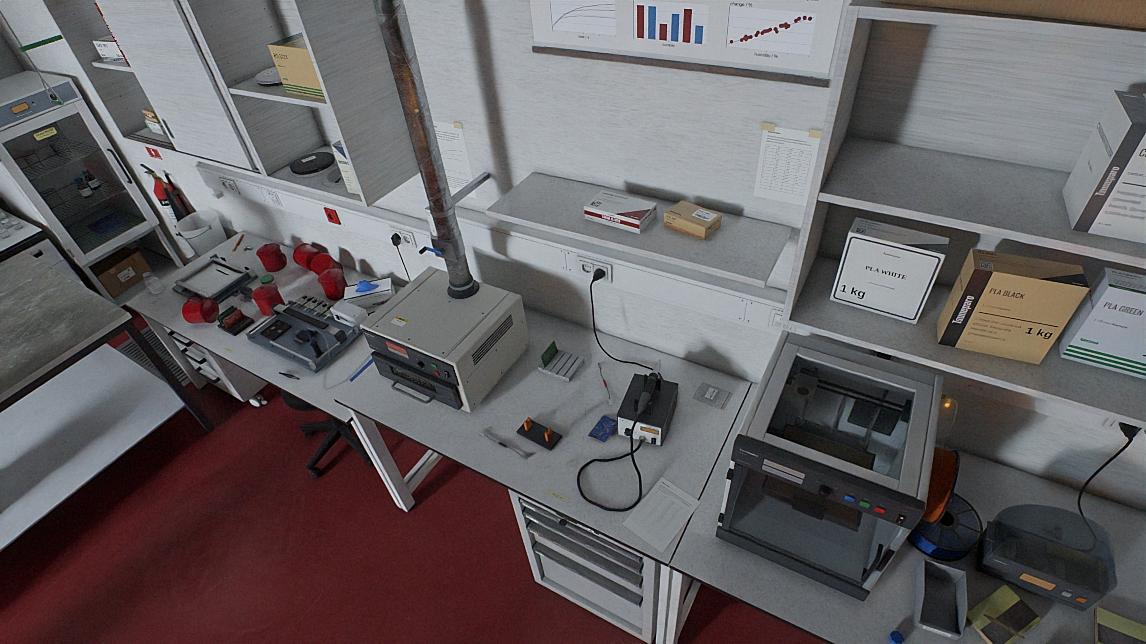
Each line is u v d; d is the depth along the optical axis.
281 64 1.857
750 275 1.470
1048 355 1.270
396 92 2.012
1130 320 1.140
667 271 1.884
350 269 3.089
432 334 2.001
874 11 0.932
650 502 1.756
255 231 3.423
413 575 2.556
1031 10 0.840
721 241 1.592
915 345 1.326
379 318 2.089
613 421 1.989
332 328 2.588
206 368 3.261
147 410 3.118
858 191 1.175
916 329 1.365
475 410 2.086
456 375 1.929
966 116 1.216
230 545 2.724
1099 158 0.979
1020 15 0.856
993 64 1.133
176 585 2.585
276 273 3.117
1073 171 1.088
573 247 2.028
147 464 3.128
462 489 2.875
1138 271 1.222
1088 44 1.035
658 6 1.426
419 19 1.827
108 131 3.639
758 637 2.256
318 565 2.620
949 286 1.471
